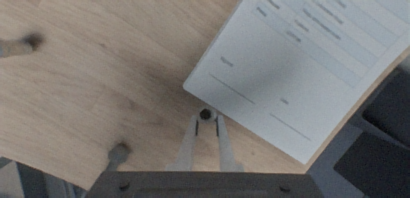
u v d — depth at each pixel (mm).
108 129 337
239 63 313
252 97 326
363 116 1201
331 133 378
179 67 329
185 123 348
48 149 334
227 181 153
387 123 1091
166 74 329
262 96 328
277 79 324
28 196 804
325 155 1255
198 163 365
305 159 357
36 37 301
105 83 323
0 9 292
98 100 327
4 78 308
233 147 366
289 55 319
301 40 316
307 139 350
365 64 333
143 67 323
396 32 327
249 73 318
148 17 310
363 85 340
